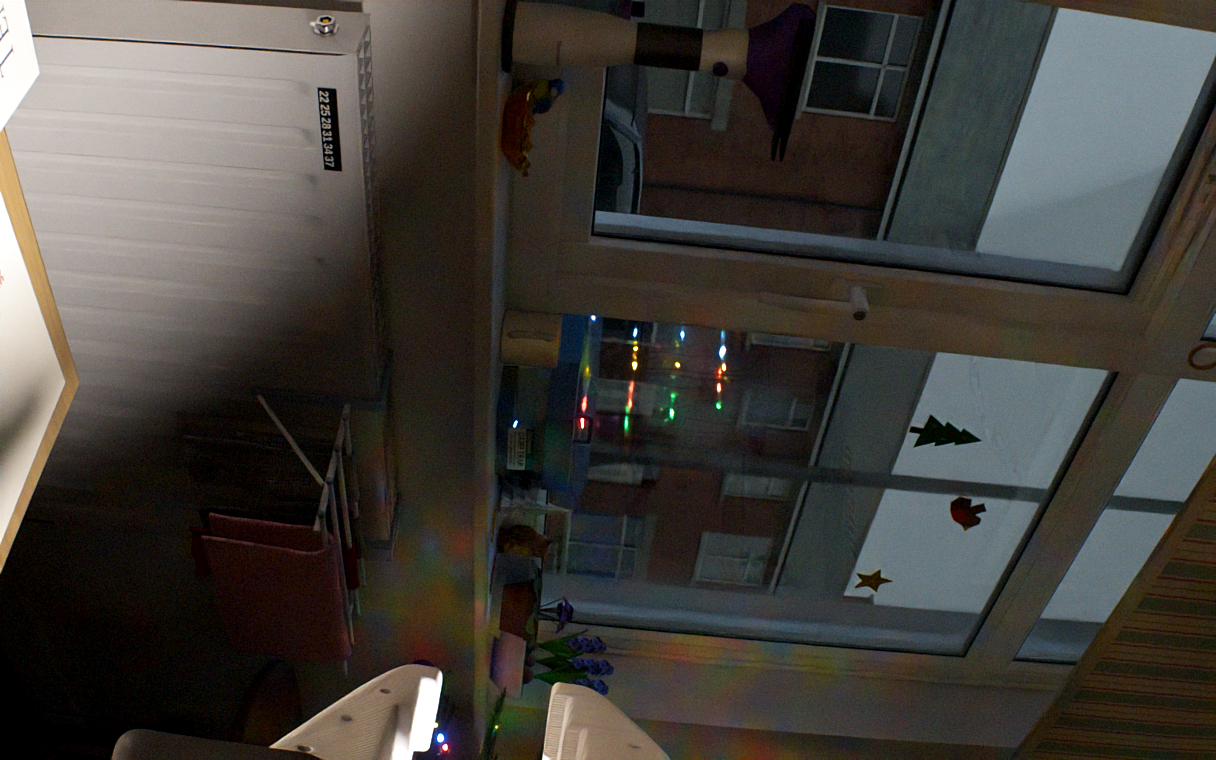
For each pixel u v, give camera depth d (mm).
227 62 1182
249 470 1540
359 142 1251
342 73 1186
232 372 1500
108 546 1998
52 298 608
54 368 616
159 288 1416
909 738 2247
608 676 2303
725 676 2315
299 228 1333
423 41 1281
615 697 2275
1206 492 1577
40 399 603
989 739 2251
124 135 1254
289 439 1474
